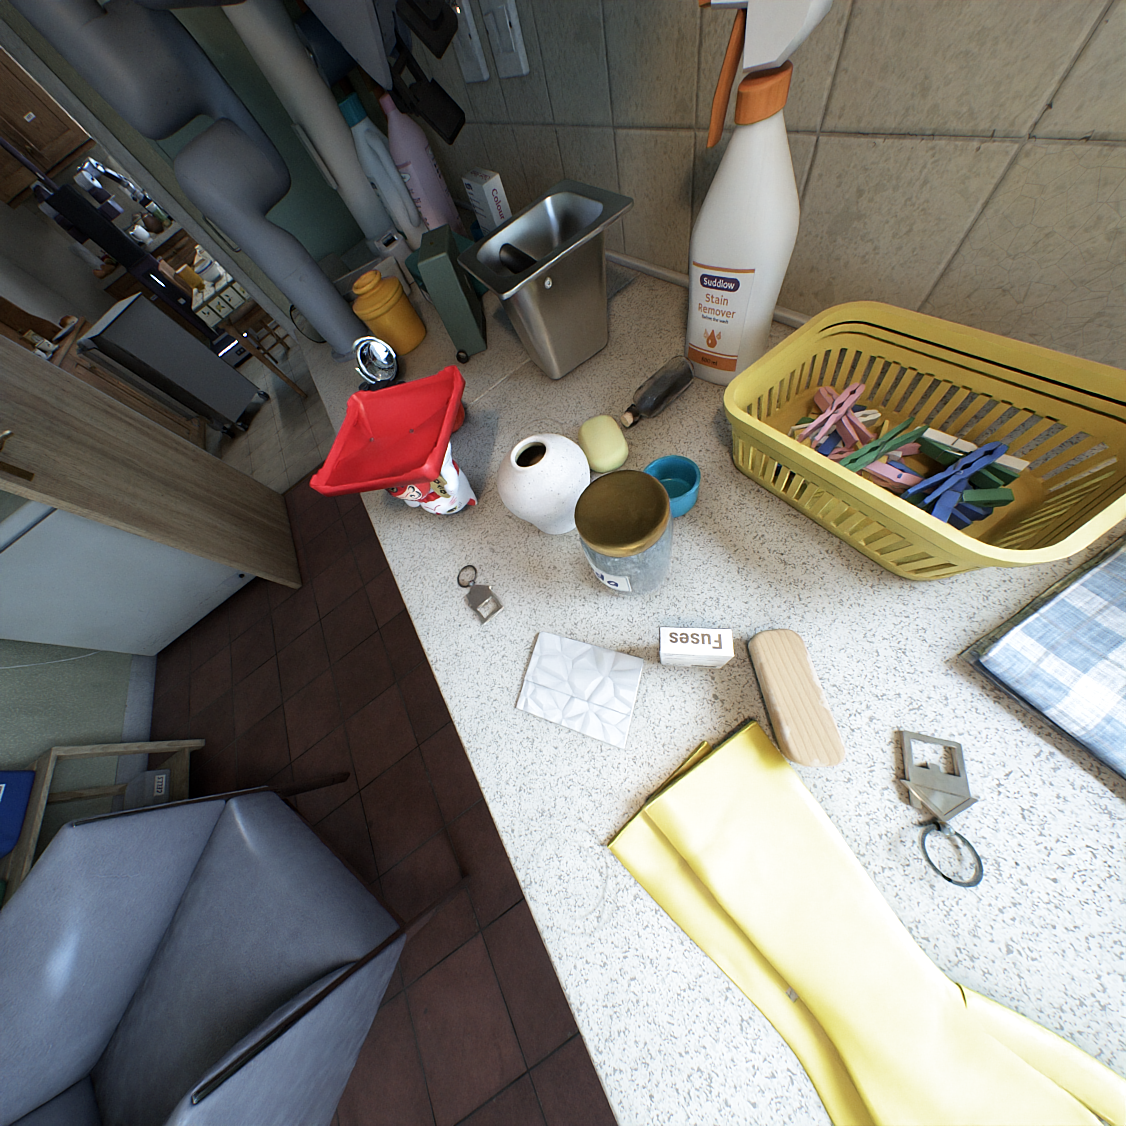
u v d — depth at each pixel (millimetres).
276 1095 545
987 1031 170
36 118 2639
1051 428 278
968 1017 173
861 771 233
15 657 1585
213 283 2281
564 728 305
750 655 281
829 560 291
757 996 207
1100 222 214
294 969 696
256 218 562
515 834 284
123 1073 688
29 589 1468
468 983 959
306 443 2526
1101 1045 167
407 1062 933
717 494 348
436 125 340
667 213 450
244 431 2970
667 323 476
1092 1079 156
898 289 311
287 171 580
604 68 400
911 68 234
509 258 416
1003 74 210
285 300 1673
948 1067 170
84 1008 696
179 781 1502
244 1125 504
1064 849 193
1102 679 209
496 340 599
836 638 267
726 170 259
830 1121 182
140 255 2911
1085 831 194
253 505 1967
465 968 975
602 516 253
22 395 1246
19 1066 641
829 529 294
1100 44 183
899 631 256
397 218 828
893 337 279
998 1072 165
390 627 1567
